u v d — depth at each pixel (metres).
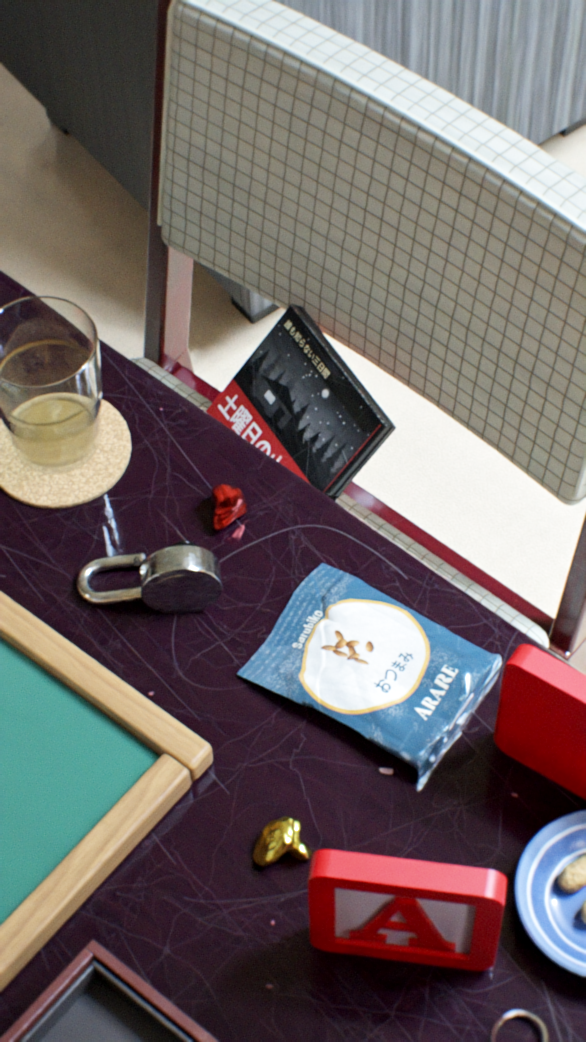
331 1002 1.092
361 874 1.025
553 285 1.337
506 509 1.970
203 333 2.102
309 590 1.231
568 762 1.136
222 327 2.106
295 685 1.187
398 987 1.096
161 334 1.694
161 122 1.536
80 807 1.147
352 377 1.484
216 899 1.126
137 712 1.169
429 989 1.095
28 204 2.209
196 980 1.100
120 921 1.120
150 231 1.623
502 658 1.209
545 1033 1.074
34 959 1.108
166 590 1.208
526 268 1.347
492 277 1.374
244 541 1.259
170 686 1.202
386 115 1.367
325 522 1.266
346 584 1.228
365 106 1.375
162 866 1.138
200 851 1.142
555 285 1.336
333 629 1.206
